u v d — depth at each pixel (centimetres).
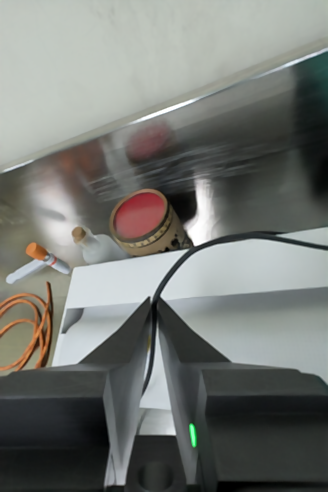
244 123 19.6
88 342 19.7
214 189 26.7
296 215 24.6
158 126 20.3
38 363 27.8
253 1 14.4
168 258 20.9
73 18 15.7
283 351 14.0
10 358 30.8
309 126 19.5
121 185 27.2
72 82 19.1
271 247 17.7
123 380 6.3
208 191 27.0
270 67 16.2
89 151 23.2
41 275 36.0
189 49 16.7
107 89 19.4
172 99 19.3
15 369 29.1
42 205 31.6
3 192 29.7
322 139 20.4
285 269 16.6
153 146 22.2
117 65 17.8
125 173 25.5
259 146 21.4
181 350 7.5
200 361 7.0
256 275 17.2
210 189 26.7
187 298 18.6
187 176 25.2
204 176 25.1
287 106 18.2
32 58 17.9
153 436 5.3
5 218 35.1
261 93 17.5
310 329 14.1
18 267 39.2
